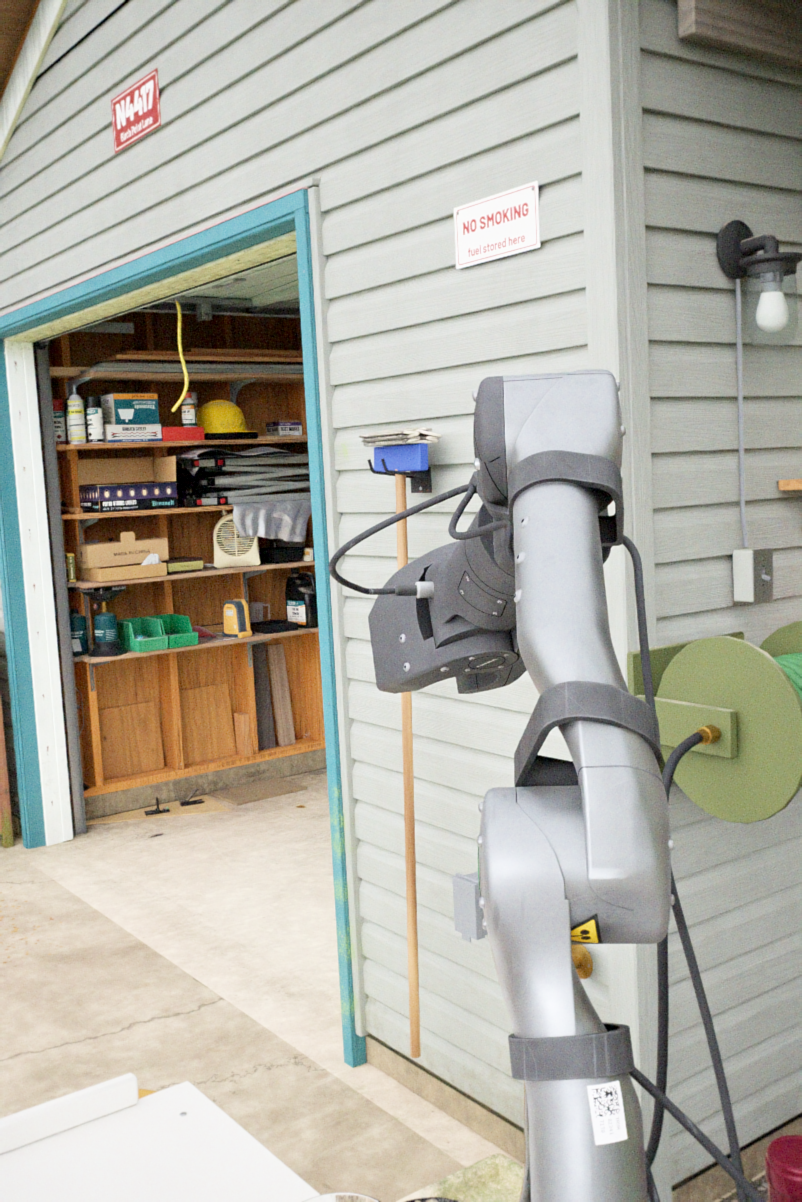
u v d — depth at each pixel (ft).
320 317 9.369
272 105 9.794
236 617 18.460
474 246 7.882
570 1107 1.503
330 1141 8.991
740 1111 8.073
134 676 18.787
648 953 7.377
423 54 8.109
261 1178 3.465
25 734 16.557
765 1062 8.187
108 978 12.172
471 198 7.863
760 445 7.775
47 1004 11.629
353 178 8.914
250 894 14.430
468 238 7.922
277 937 13.036
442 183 8.091
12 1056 10.595
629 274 6.943
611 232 6.857
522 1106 8.420
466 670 2.642
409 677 2.664
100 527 18.320
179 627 18.333
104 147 12.435
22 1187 3.479
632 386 7.010
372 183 8.727
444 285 8.184
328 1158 8.768
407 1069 9.659
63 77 13.113
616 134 6.818
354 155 8.942
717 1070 1.745
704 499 7.483
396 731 9.275
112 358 17.052
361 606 9.458
